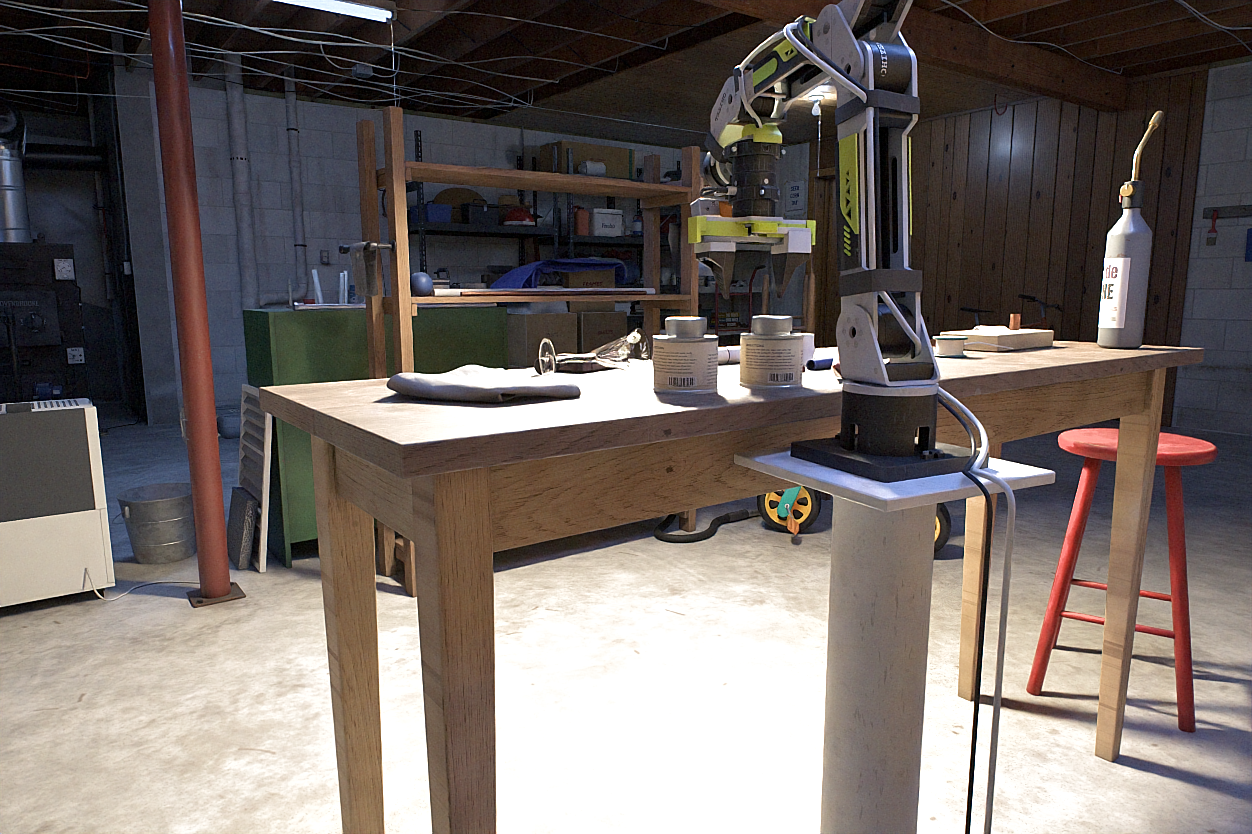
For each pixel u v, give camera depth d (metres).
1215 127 5.337
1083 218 6.033
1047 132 6.180
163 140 2.358
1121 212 5.824
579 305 5.826
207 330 2.486
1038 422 1.328
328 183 6.362
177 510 2.910
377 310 2.651
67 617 2.453
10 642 2.281
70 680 2.059
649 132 7.582
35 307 5.102
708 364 0.914
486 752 0.761
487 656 0.746
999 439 1.261
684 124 7.218
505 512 0.751
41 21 5.176
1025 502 3.728
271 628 2.370
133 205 5.614
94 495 2.524
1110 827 1.489
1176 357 1.488
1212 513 3.540
